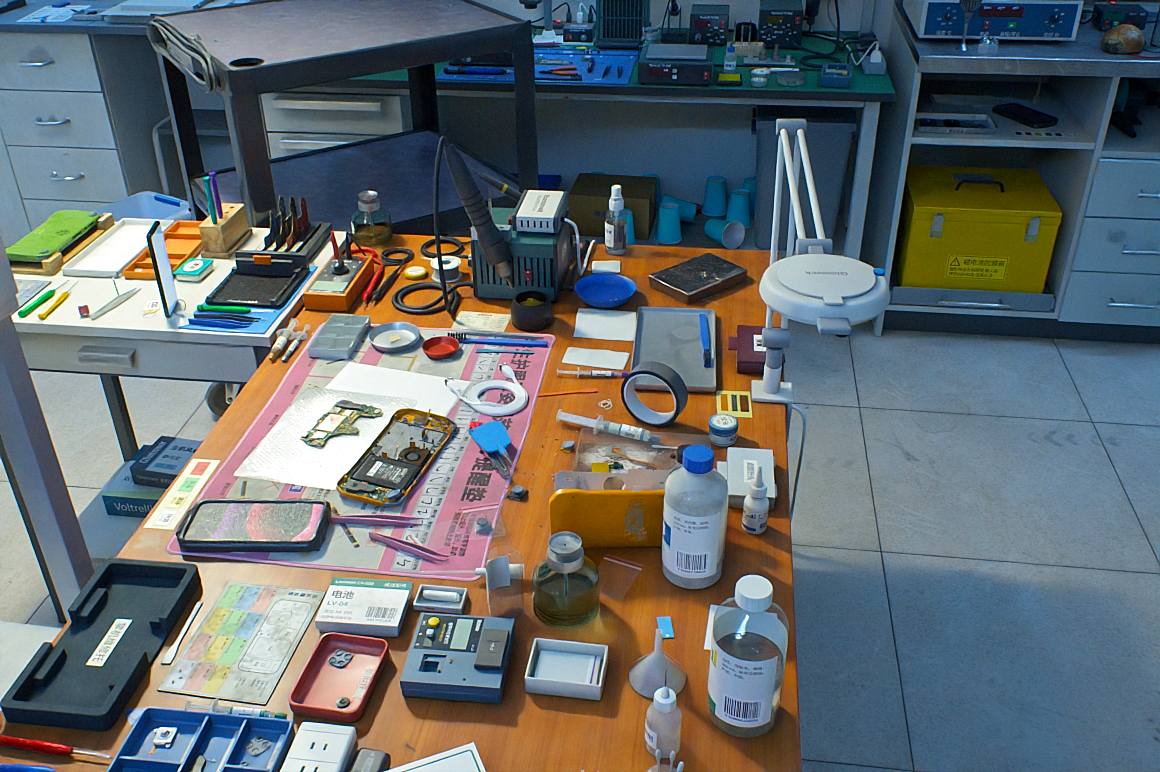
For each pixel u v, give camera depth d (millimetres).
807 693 2096
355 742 1064
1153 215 2950
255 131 2102
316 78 2124
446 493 1420
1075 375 3071
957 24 2868
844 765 1951
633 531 1307
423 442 1509
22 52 3336
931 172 3290
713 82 2943
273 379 1677
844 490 2638
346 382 1661
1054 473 2681
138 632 1211
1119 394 2983
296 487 1437
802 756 1970
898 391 3015
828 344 3244
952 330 3285
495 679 1114
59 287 1963
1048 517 2537
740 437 1522
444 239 2093
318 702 1120
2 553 2490
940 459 2739
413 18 2388
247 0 3423
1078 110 3056
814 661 2166
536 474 1456
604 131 3675
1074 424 2862
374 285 1928
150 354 1880
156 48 2381
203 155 3941
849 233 3098
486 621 1185
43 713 1094
